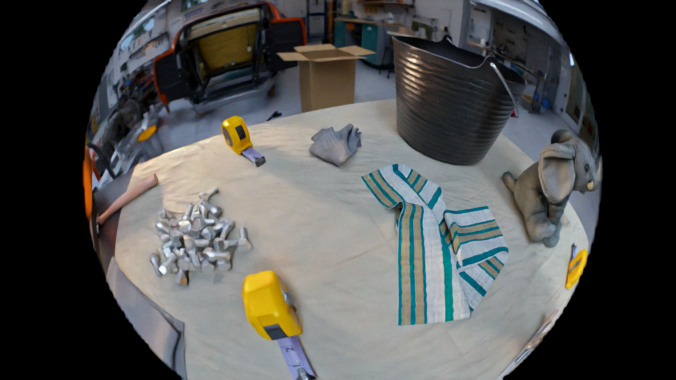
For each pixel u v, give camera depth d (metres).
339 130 0.480
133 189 0.319
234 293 0.232
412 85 0.372
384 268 0.273
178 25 4.063
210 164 0.424
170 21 3.733
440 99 0.339
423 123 0.402
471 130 0.351
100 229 0.226
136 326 0.105
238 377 0.138
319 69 1.596
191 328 0.175
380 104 0.645
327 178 0.400
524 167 0.443
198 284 0.231
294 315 0.198
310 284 0.254
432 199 0.356
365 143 0.485
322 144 0.433
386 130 0.530
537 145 2.053
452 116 0.347
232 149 0.445
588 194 1.308
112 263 0.182
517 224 0.312
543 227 0.240
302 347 0.189
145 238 0.264
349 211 0.345
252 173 0.406
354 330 0.209
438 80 0.317
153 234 0.276
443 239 0.282
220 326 0.192
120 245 0.230
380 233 0.315
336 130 0.523
